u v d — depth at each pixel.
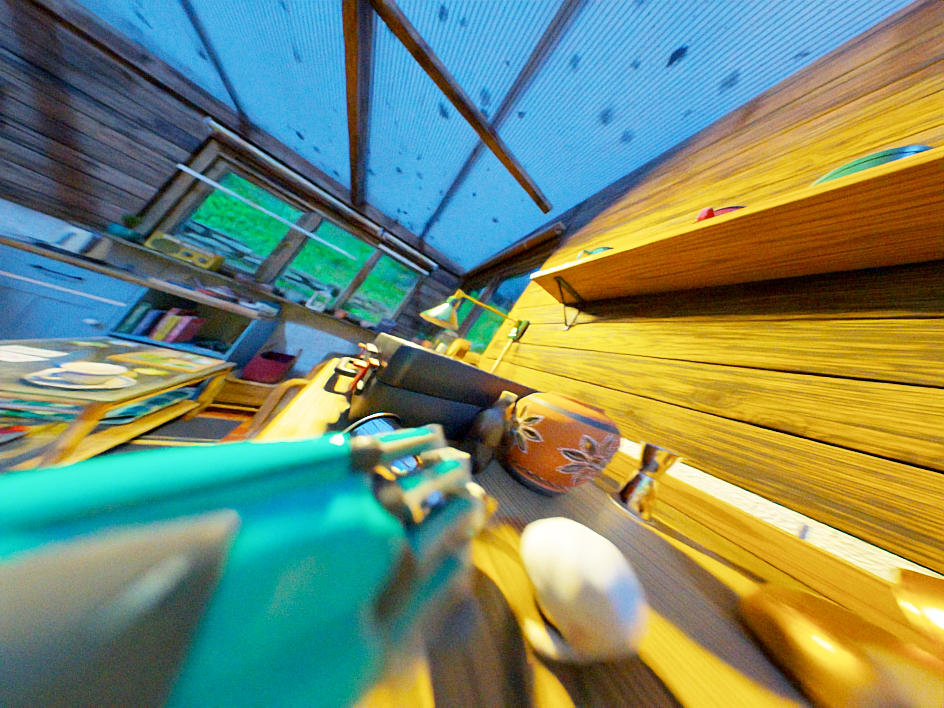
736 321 0.365
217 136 1.230
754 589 0.133
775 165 0.460
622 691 0.073
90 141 1.045
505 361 0.811
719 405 0.326
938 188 0.202
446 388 0.215
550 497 0.192
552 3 0.571
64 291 0.895
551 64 0.675
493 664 0.068
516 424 0.214
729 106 0.641
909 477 0.205
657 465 0.227
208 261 1.233
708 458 0.305
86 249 0.915
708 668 0.091
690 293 0.446
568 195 1.073
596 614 0.073
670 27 0.549
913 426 0.216
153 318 1.046
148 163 1.139
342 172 1.432
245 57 0.944
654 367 0.421
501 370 0.796
